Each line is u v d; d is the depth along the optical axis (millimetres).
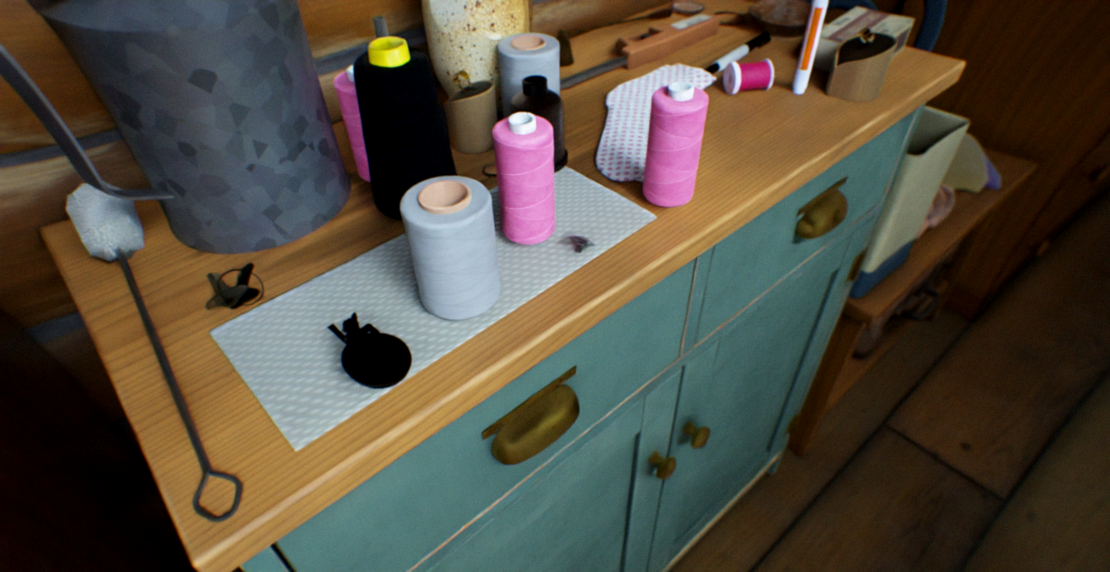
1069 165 1331
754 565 1181
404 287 449
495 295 427
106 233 459
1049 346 1560
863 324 1069
